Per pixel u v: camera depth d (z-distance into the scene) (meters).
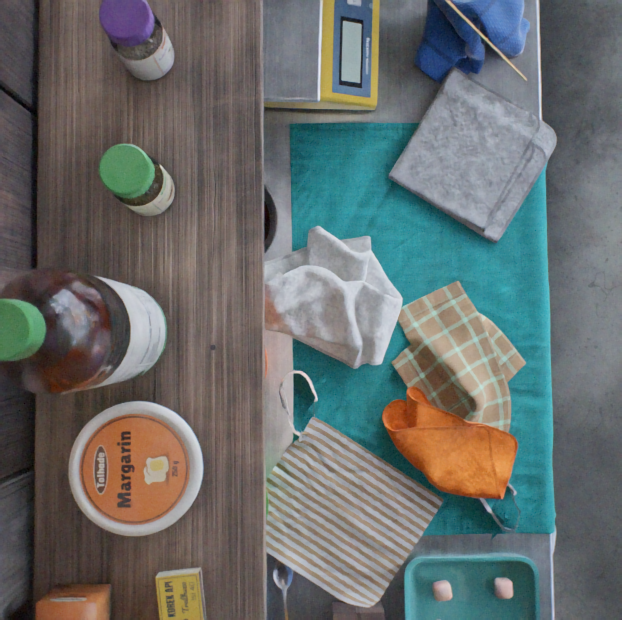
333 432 1.122
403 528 1.115
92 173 0.691
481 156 1.136
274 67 1.081
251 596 0.671
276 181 1.145
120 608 0.670
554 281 1.960
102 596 0.641
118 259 0.687
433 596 1.109
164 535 0.674
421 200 1.142
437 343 1.110
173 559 0.672
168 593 0.656
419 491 1.118
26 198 0.681
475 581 1.110
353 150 1.146
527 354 1.129
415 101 1.151
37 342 0.420
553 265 1.962
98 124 0.693
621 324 1.954
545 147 1.143
